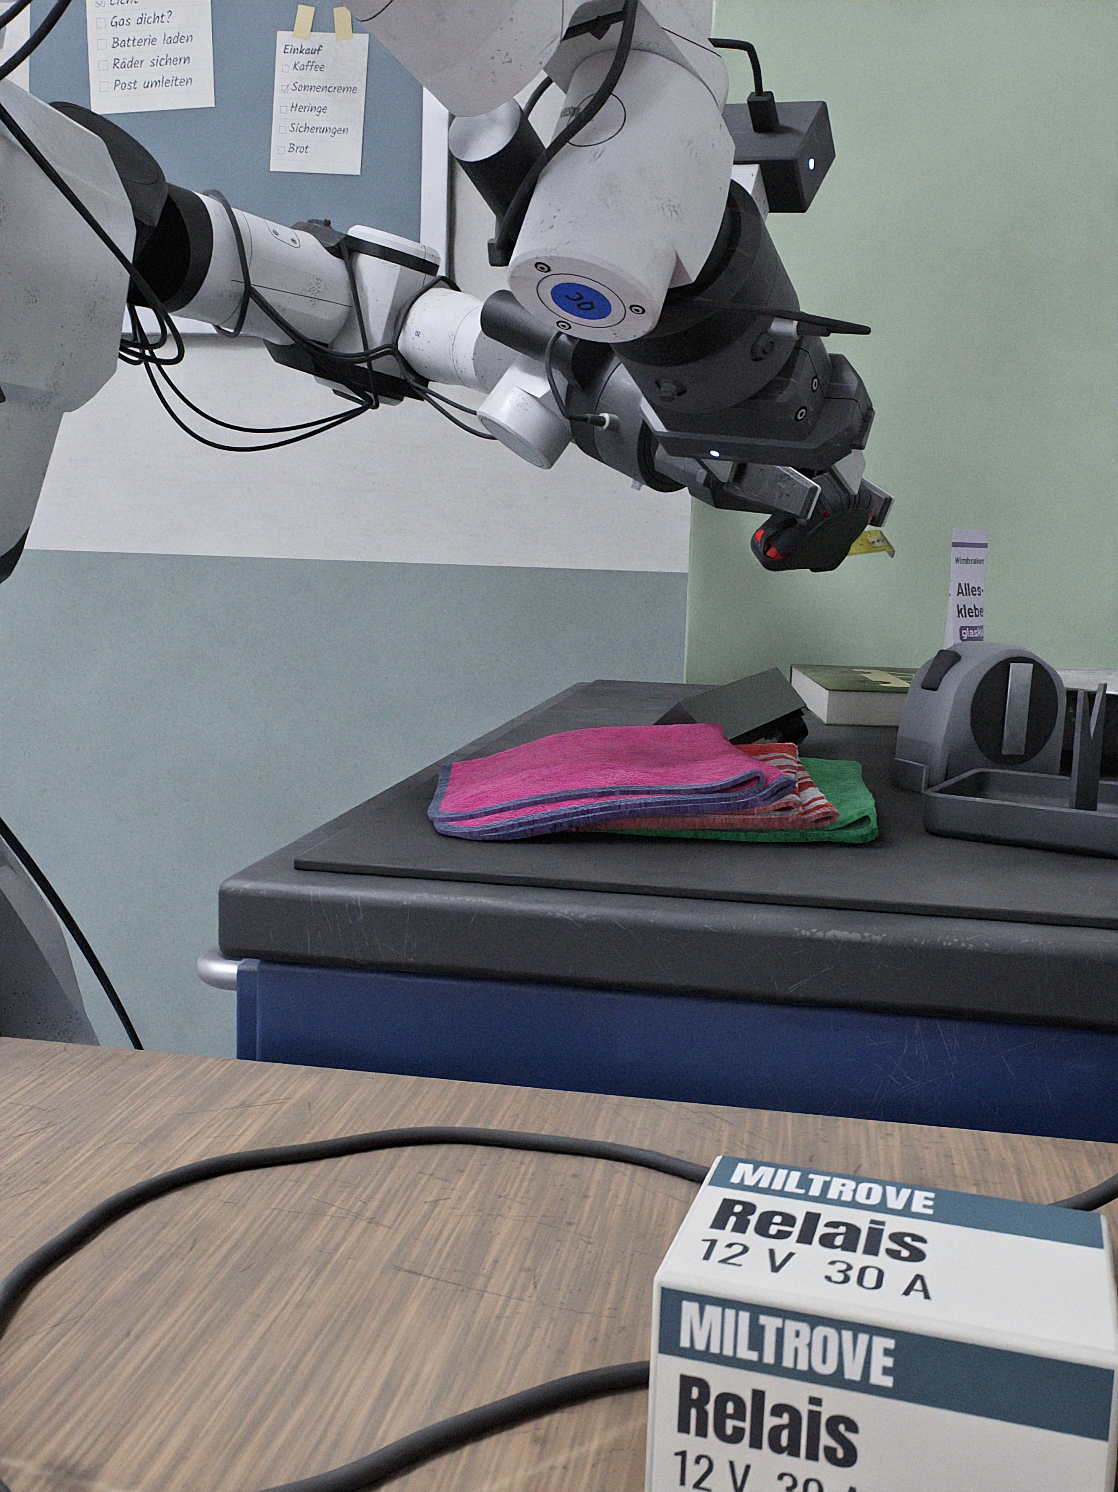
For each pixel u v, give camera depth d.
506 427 1.010
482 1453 0.252
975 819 0.534
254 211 1.664
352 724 1.730
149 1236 0.325
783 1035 0.440
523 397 1.010
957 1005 0.426
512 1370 0.277
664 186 0.592
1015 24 1.086
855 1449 0.226
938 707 0.639
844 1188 0.266
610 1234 0.333
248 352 1.695
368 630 1.712
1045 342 1.110
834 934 0.430
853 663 1.165
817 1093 0.440
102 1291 0.301
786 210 0.723
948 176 1.107
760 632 1.174
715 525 1.169
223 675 1.750
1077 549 1.125
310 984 0.464
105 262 0.861
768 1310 0.228
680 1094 0.448
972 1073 0.431
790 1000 0.435
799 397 0.722
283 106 1.642
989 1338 0.219
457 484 1.672
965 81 1.096
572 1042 0.451
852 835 0.519
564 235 0.579
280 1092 0.410
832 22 1.107
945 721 0.635
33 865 0.940
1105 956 0.417
